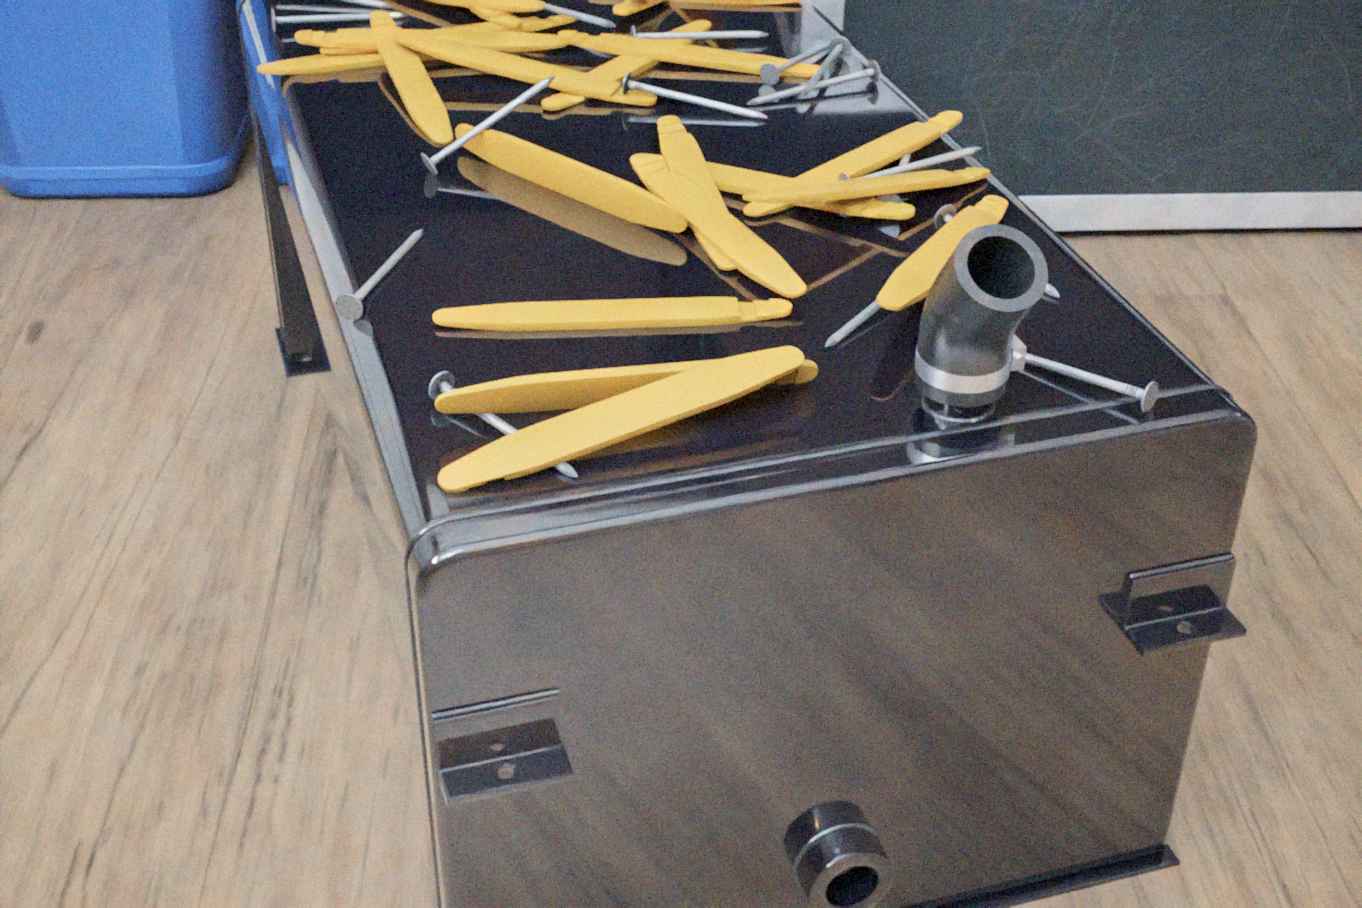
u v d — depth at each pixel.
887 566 0.573
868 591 0.577
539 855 0.597
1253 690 0.788
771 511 0.546
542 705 0.557
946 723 0.623
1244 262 1.122
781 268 0.648
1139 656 0.635
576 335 0.621
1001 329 0.546
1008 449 0.565
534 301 0.641
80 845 0.705
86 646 0.805
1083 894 0.689
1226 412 0.585
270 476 0.918
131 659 0.798
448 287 0.649
